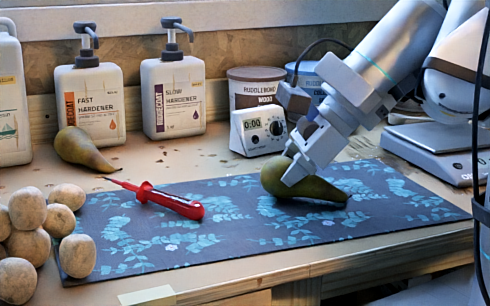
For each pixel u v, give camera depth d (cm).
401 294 82.3
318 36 146.5
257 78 126.6
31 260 77.0
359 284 90.1
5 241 80.3
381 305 79.9
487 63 77.1
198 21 132.4
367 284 90.7
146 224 90.1
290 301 85.8
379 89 91.7
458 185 102.8
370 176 108.2
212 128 134.9
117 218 91.9
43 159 116.2
